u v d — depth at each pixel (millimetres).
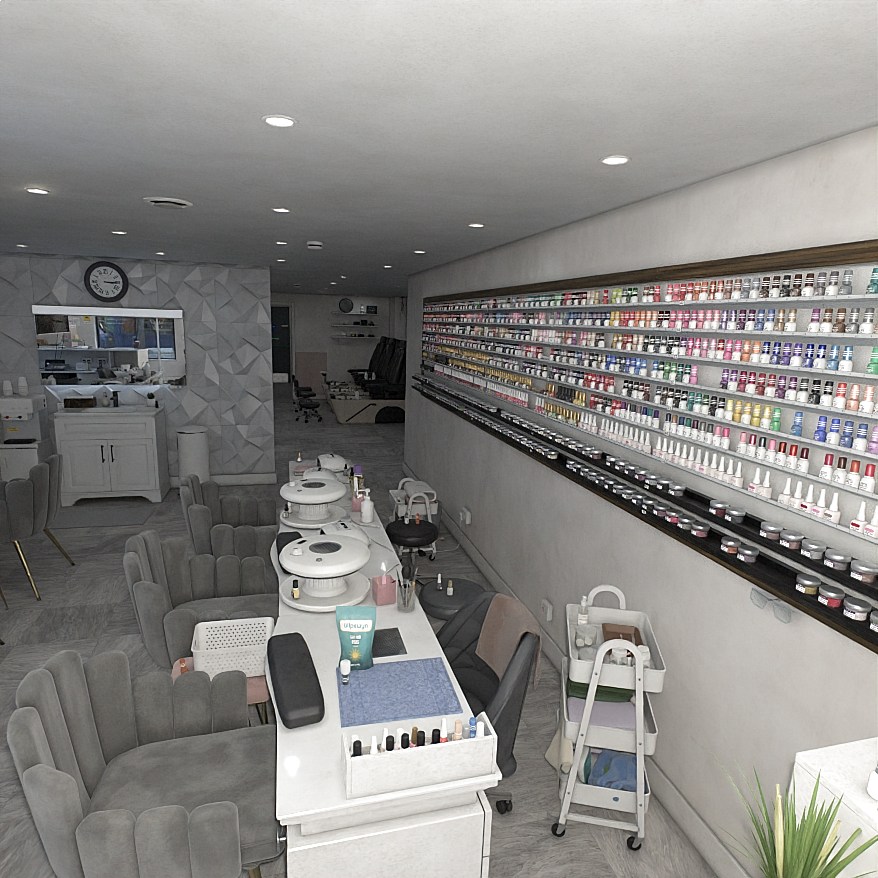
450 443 5026
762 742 1765
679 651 2132
